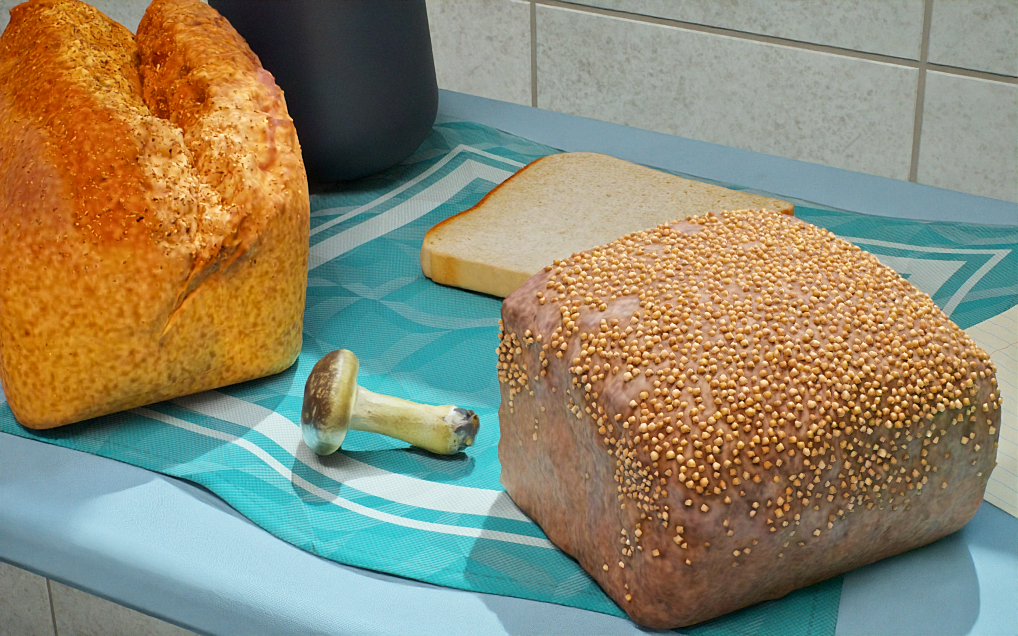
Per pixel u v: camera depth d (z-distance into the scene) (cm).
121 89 68.1
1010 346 69.1
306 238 66.9
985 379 55.5
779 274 55.5
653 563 53.0
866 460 53.5
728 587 53.8
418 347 70.0
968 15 84.1
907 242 76.6
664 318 54.2
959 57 85.1
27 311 62.9
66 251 62.7
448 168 84.0
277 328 66.6
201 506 61.3
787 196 80.7
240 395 67.2
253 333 66.1
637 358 53.4
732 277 55.7
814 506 53.0
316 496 61.5
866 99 88.3
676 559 52.5
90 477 63.0
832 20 87.5
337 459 63.5
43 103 66.7
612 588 55.5
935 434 54.4
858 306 54.8
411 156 85.1
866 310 55.0
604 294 56.0
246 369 66.5
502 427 60.3
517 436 59.1
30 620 139.3
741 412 52.1
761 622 55.4
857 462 53.3
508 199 77.6
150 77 73.1
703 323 53.9
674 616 54.1
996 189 86.9
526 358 57.6
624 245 58.9
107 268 62.6
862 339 54.1
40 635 139.5
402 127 79.9
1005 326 70.3
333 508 60.9
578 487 56.3
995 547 58.6
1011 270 74.4
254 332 66.1
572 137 87.0
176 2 75.8
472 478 62.3
